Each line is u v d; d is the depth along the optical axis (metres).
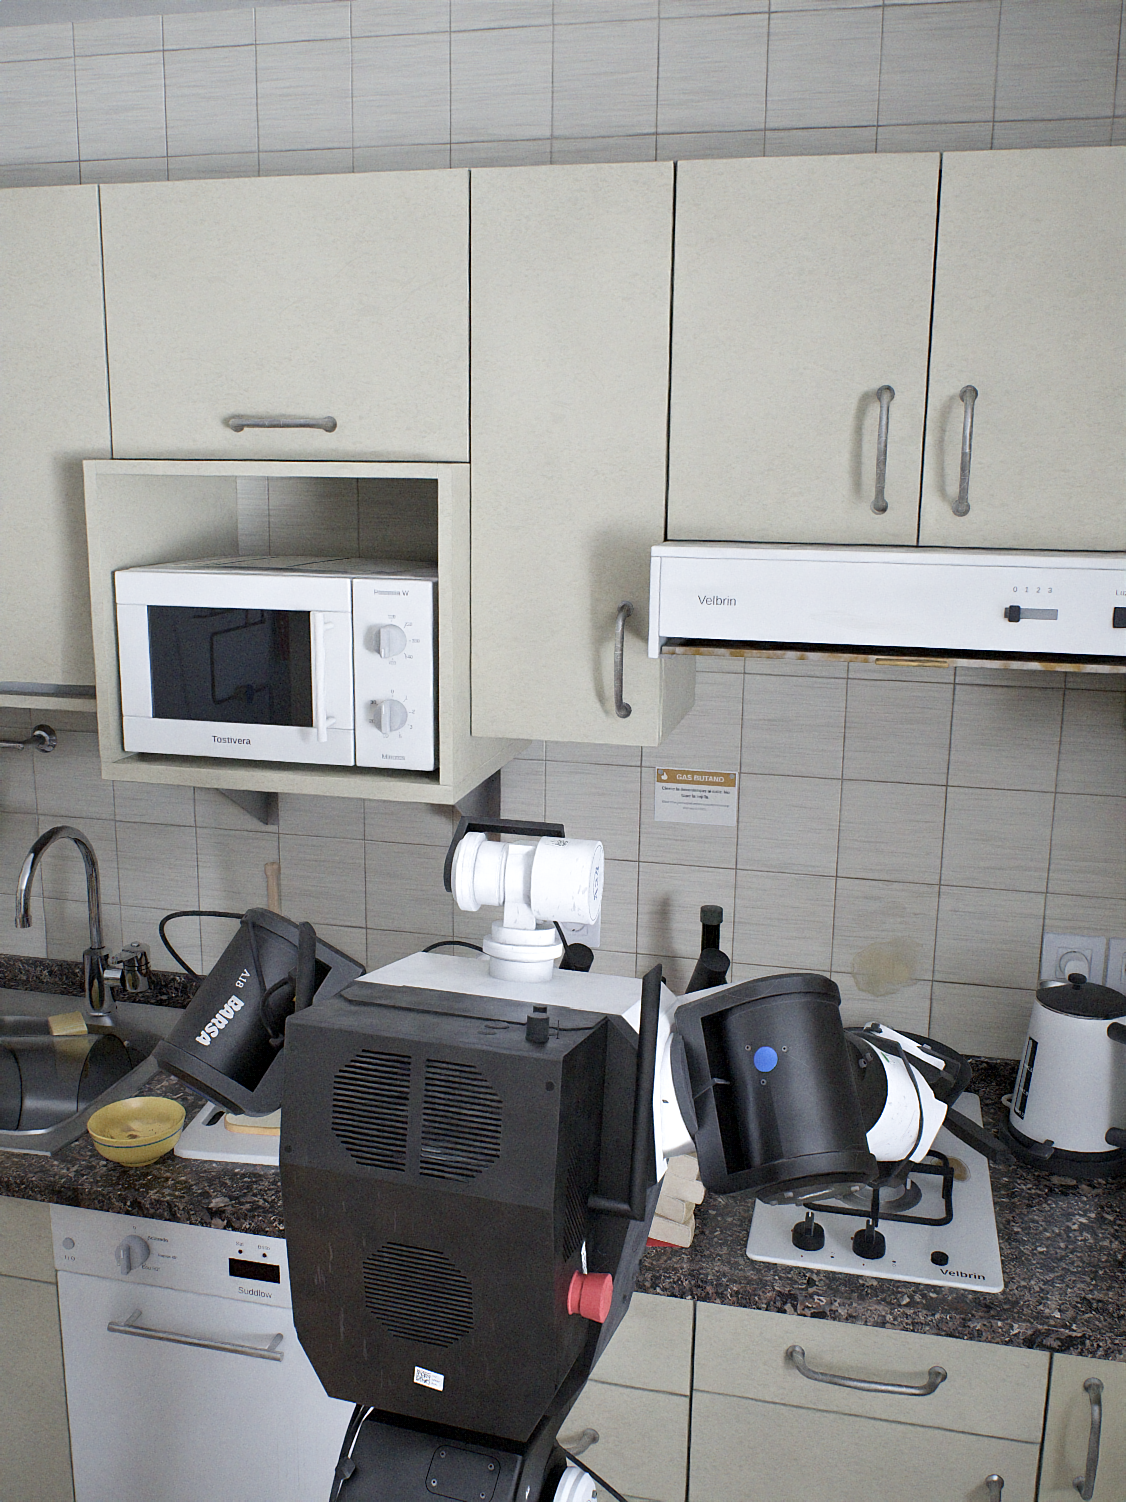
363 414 1.746
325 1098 0.926
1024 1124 1.835
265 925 1.126
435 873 2.215
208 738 1.826
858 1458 1.604
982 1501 1.578
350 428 1.754
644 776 2.101
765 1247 1.611
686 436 1.658
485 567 1.750
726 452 1.651
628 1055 0.981
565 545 1.720
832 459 1.624
